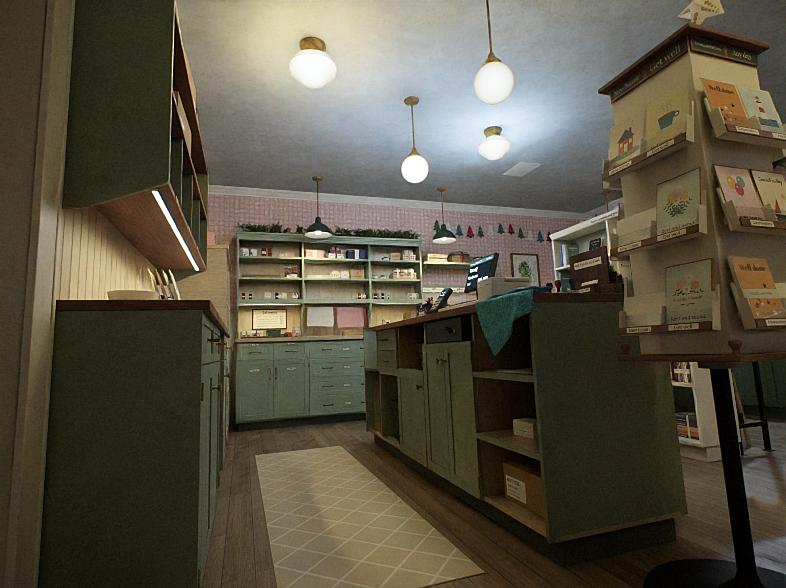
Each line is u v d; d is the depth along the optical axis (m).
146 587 1.093
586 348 1.596
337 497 2.253
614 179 1.417
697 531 1.697
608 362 1.618
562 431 1.514
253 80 3.173
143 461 1.129
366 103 3.526
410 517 1.946
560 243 4.096
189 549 1.134
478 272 2.362
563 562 1.467
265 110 3.568
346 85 3.277
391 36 2.783
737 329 1.133
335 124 3.832
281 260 5.116
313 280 5.145
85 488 1.082
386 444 3.282
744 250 1.184
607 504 1.530
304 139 4.078
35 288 1.006
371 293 5.296
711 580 1.283
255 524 1.945
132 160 1.240
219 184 5.063
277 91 3.317
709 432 2.653
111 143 1.229
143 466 1.127
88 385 1.114
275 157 4.427
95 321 1.139
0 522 0.929
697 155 1.204
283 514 2.044
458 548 1.629
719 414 1.258
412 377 2.620
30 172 1.036
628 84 1.415
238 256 4.868
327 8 2.536
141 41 1.293
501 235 6.299
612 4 2.592
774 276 1.208
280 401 4.442
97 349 1.132
